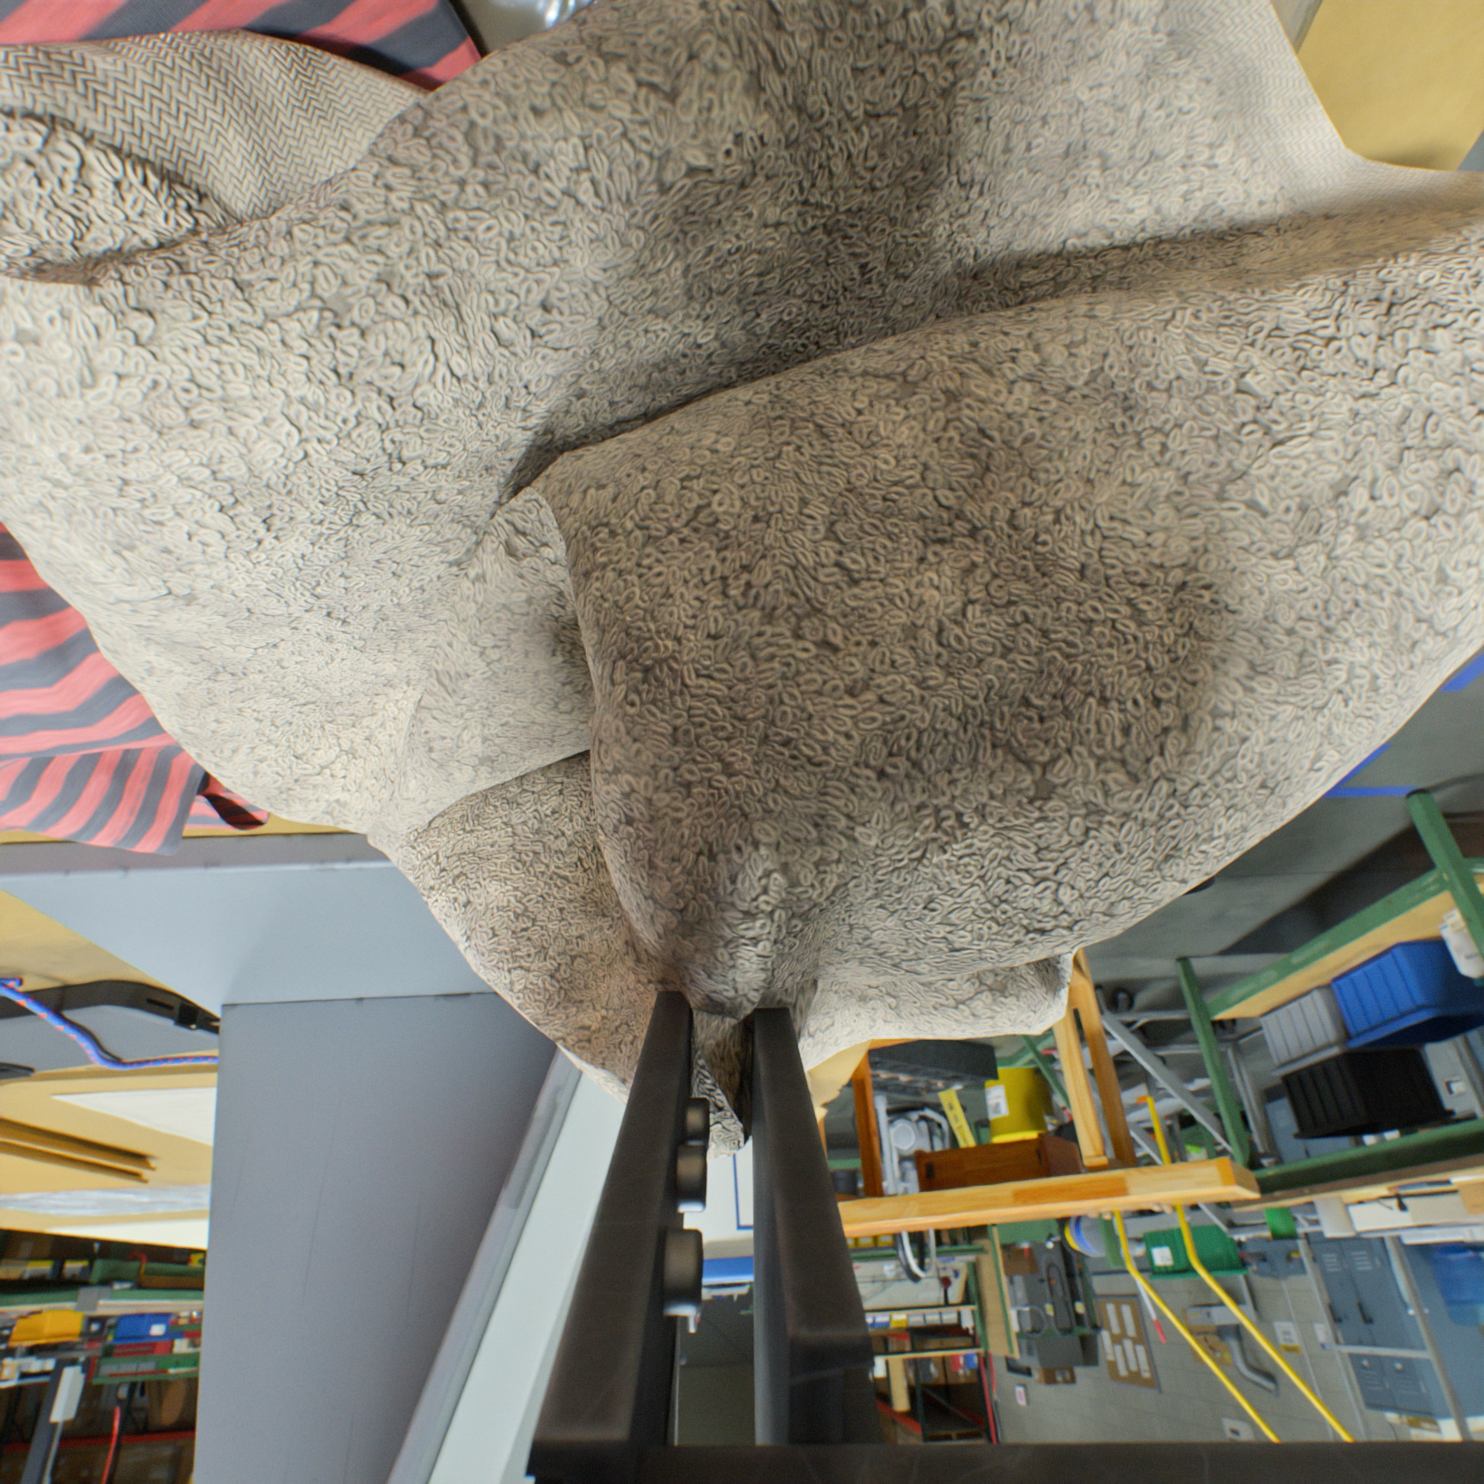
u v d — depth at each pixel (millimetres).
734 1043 112
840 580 92
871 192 103
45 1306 3584
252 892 276
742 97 87
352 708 153
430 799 154
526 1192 229
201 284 79
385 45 101
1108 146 112
